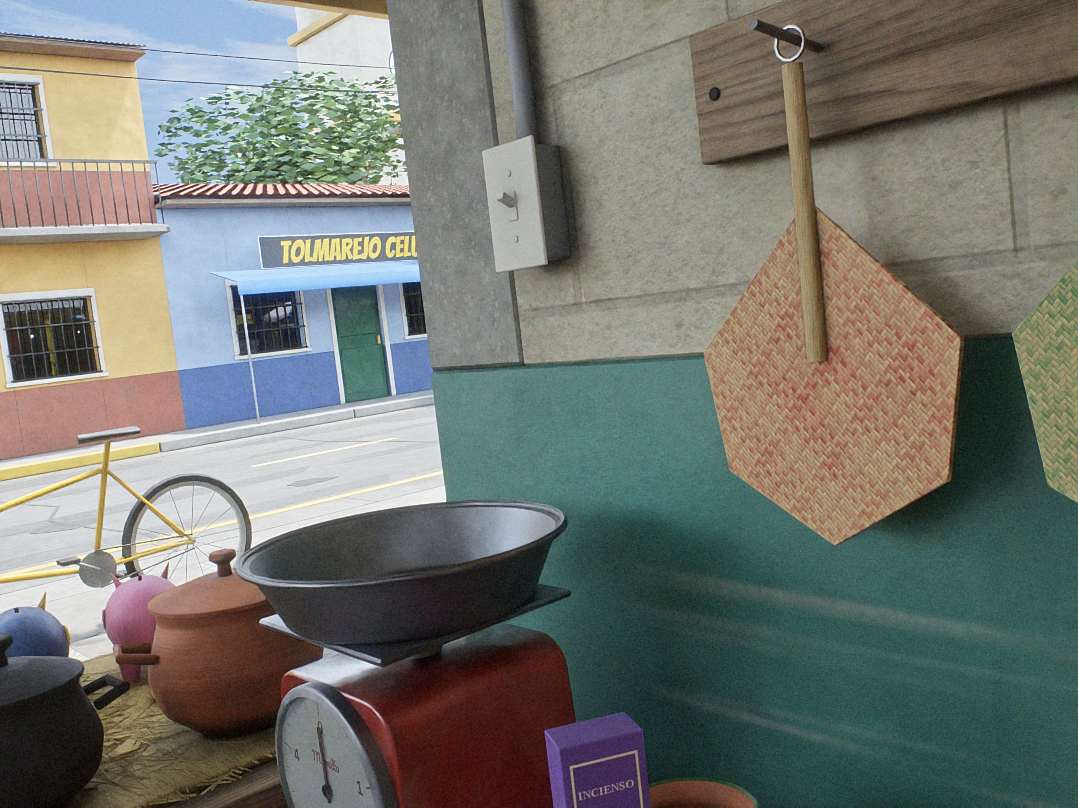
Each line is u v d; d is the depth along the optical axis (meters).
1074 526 0.612
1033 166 0.600
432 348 1.087
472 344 1.033
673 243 0.817
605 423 0.906
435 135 1.030
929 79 0.620
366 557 0.916
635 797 0.551
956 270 0.645
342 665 0.808
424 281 1.080
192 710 1.089
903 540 0.701
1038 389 0.565
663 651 0.892
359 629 0.712
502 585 0.735
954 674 0.686
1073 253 0.591
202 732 1.133
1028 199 0.605
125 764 1.089
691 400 0.827
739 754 0.842
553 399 0.953
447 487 1.103
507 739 0.773
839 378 0.660
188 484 4.704
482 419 1.039
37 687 0.952
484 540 0.914
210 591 1.123
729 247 0.777
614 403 0.893
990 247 0.627
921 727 0.711
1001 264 0.623
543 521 0.858
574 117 0.880
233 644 1.092
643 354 0.859
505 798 0.767
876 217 0.682
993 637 0.661
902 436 0.631
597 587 0.945
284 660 1.114
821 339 0.660
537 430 0.977
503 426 1.015
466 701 0.750
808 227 0.654
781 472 0.704
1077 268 0.541
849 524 0.668
